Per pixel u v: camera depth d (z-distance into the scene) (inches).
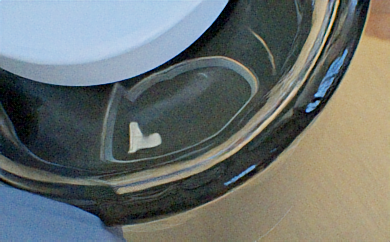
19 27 3.32
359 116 9.04
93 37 3.30
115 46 3.29
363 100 9.06
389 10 9.02
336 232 8.90
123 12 3.31
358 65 9.11
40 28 3.32
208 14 3.51
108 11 3.32
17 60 3.32
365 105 9.05
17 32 3.32
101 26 3.31
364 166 8.97
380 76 9.08
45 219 3.38
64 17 3.33
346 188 8.95
